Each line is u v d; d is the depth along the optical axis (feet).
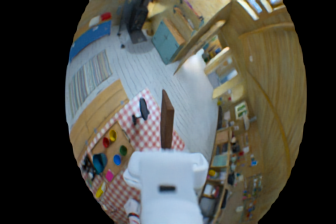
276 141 2.065
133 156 0.422
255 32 3.438
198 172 0.388
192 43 7.872
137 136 2.018
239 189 3.707
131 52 4.988
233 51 10.891
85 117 0.872
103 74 2.806
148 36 7.002
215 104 14.113
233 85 10.746
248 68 9.349
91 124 1.114
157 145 2.416
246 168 4.866
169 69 7.869
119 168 1.148
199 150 7.131
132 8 4.124
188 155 0.251
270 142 3.011
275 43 1.618
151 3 5.497
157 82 6.240
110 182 0.651
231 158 6.546
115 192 0.602
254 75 7.193
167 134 0.585
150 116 2.614
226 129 9.832
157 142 2.459
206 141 8.453
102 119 1.664
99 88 2.468
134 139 1.907
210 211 3.007
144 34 6.625
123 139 1.618
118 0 2.083
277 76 2.219
